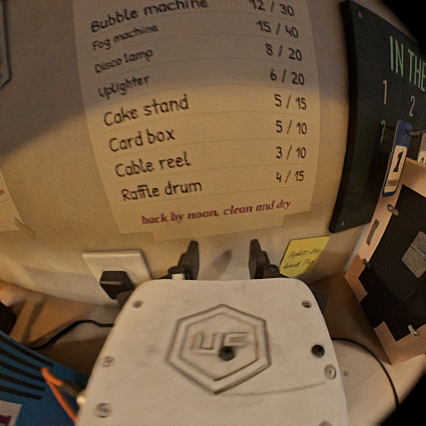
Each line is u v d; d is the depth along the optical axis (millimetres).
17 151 121
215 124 122
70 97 103
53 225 172
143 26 76
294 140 124
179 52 91
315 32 66
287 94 103
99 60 89
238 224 168
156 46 87
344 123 108
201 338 54
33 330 192
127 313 70
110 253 182
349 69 75
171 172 142
